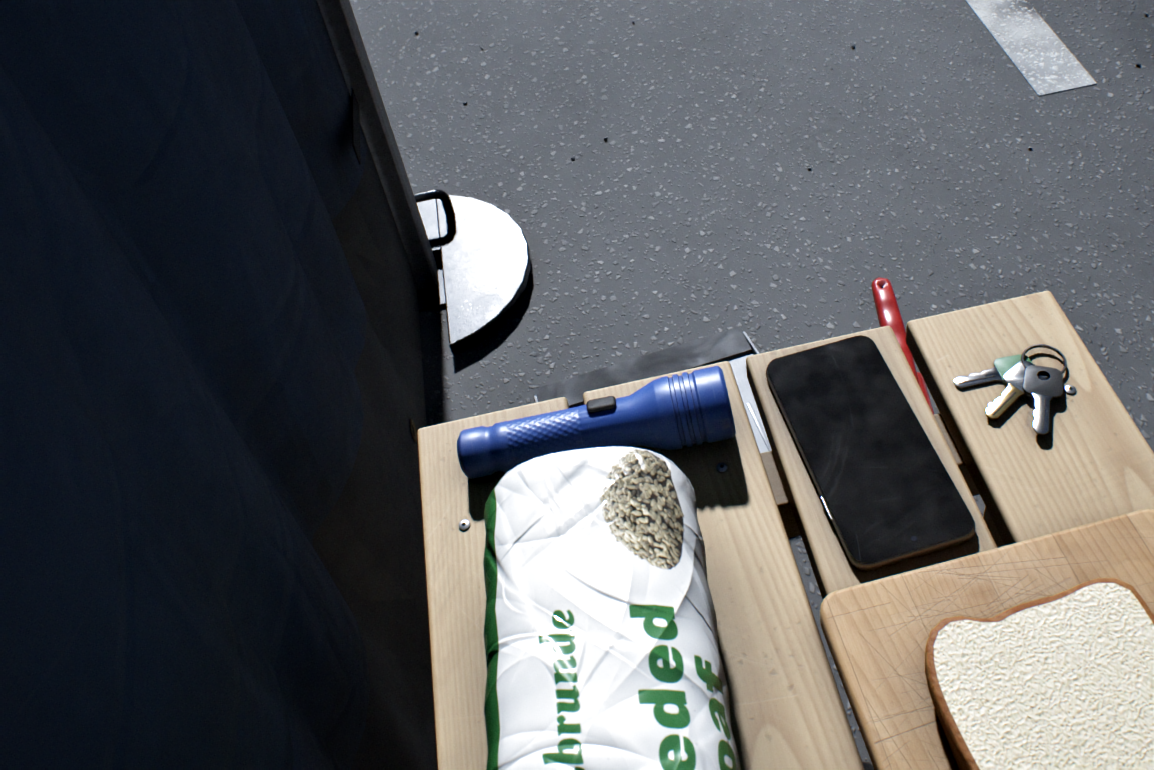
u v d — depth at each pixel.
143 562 0.468
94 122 0.597
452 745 0.577
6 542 0.373
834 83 1.572
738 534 0.644
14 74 0.538
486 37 1.761
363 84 1.162
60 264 0.467
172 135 0.652
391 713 0.805
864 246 1.343
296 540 0.703
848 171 1.440
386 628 0.947
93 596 0.421
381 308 1.207
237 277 0.725
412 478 1.085
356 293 1.002
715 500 0.661
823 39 1.649
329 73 1.091
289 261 0.805
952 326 0.732
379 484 0.952
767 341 1.257
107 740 0.420
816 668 0.583
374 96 1.176
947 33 1.623
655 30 1.718
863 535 0.624
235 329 0.730
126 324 0.514
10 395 0.394
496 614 0.518
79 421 0.449
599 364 1.263
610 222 1.426
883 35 1.638
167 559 0.495
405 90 1.685
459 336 1.289
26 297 0.437
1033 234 1.323
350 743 0.728
